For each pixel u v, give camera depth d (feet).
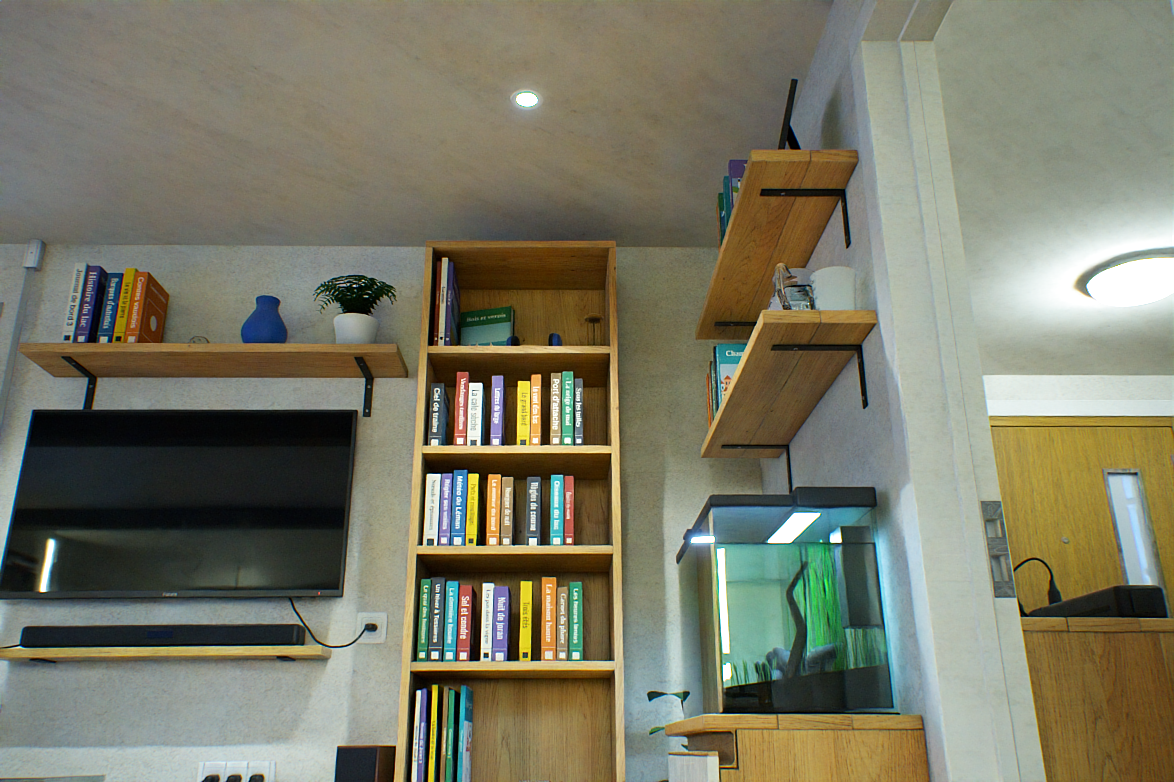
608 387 9.772
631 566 9.713
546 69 8.073
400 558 9.716
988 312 12.570
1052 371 14.524
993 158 9.317
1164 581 13.678
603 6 7.399
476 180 9.629
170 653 9.011
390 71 8.096
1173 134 8.987
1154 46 7.874
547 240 10.759
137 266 10.763
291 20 7.540
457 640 8.573
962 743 5.071
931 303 5.909
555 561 9.130
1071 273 11.560
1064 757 5.427
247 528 9.539
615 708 8.328
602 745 9.126
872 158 6.276
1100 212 10.263
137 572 9.387
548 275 10.369
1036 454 14.273
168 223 10.411
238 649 9.028
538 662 8.450
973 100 8.490
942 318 5.830
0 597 9.304
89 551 9.450
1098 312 12.586
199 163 9.357
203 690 9.282
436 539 8.880
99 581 9.356
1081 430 14.404
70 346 9.663
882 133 6.310
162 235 10.652
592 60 7.970
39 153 9.213
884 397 6.154
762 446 8.780
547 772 9.043
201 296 10.651
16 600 9.547
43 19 7.550
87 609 9.523
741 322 9.173
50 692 9.266
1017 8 7.455
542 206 10.089
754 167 6.758
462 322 10.234
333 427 9.893
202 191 9.820
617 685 8.387
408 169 9.447
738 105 8.529
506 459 9.275
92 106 8.546
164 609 9.529
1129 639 5.644
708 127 8.826
